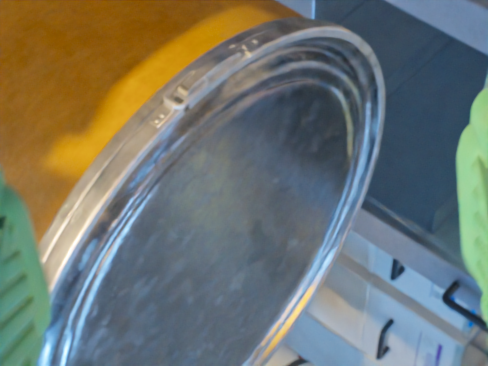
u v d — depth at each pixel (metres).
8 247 0.169
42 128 1.055
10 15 1.121
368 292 2.949
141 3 1.128
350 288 2.998
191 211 1.139
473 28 1.879
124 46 1.086
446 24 1.916
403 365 3.050
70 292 1.047
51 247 1.018
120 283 1.103
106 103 1.051
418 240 2.353
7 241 0.169
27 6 1.125
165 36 1.095
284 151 1.232
